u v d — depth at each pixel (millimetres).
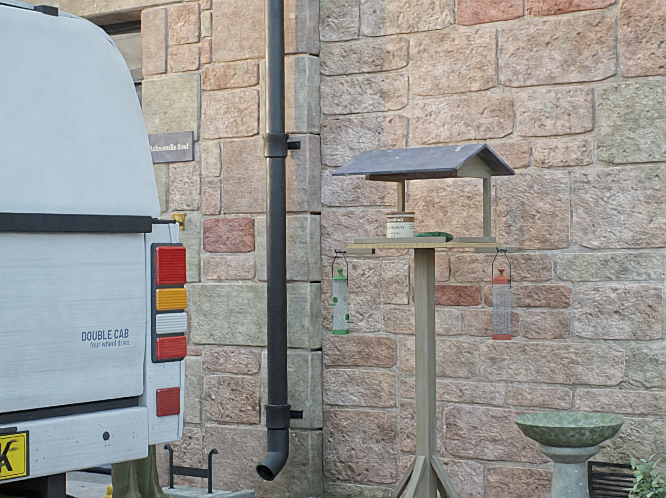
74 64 3904
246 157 6236
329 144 6067
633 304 5230
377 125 5915
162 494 6016
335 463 6049
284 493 6109
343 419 6025
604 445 5301
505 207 5549
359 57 5974
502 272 5132
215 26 6342
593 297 5324
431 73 5756
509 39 5538
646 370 5199
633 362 5231
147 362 4077
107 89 3995
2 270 3624
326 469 6076
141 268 4049
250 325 6223
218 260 6342
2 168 3616
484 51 5605
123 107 4036
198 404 6408
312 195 6052
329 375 6070
